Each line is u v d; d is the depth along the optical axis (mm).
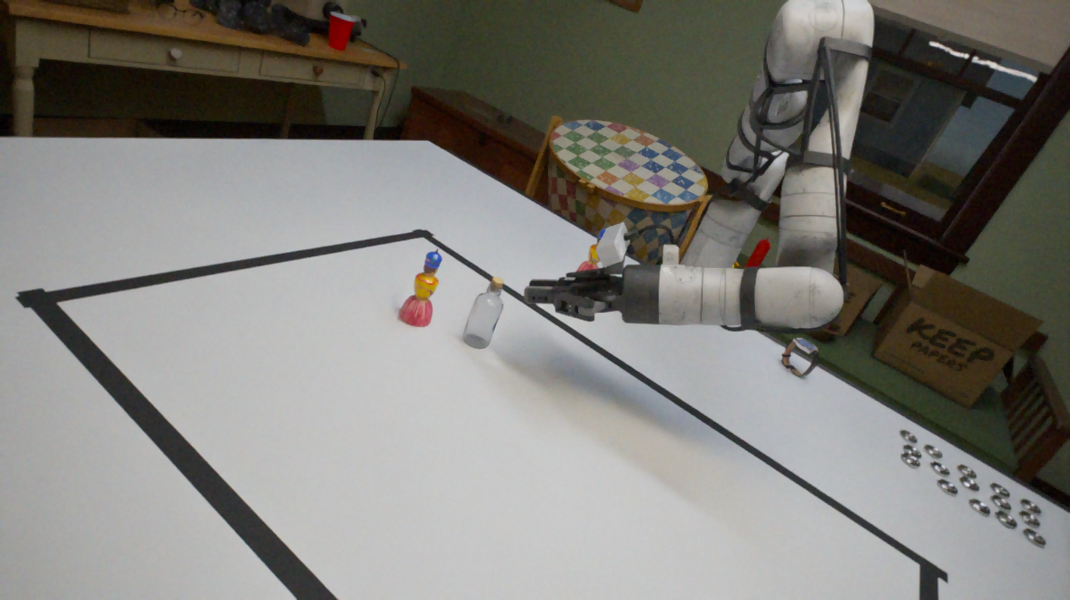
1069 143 2416
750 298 721
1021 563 877
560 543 613
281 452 589
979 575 815
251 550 494
